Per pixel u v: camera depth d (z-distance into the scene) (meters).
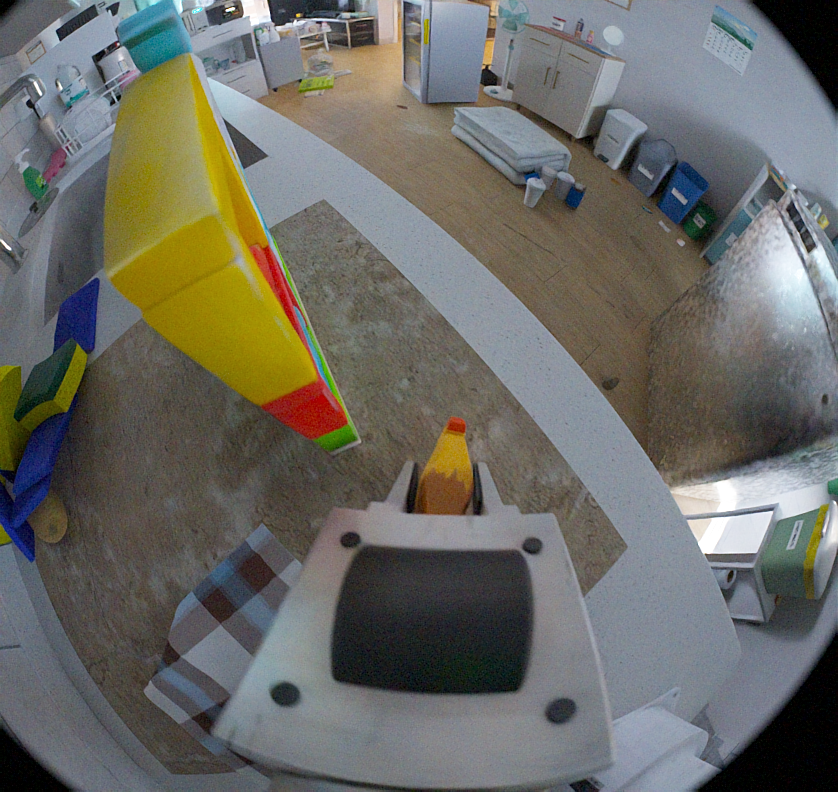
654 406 0.987
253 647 0.157
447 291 0.248
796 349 0.332
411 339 0.233
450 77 1.688
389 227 0.274
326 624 0.062
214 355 0.064
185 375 0.229
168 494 0.196
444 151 1.636
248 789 0.092
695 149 1.134
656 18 0.597
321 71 2.224
